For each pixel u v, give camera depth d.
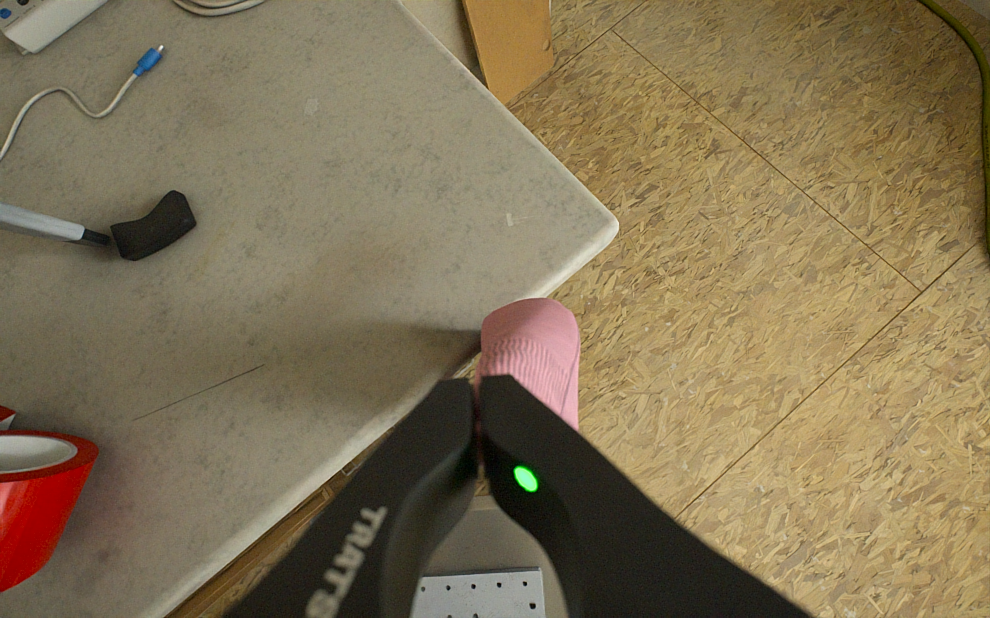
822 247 0.978
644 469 0.908
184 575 0.255
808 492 0.866
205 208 0.314
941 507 0.837
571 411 0.139
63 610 0.257
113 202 0.324
